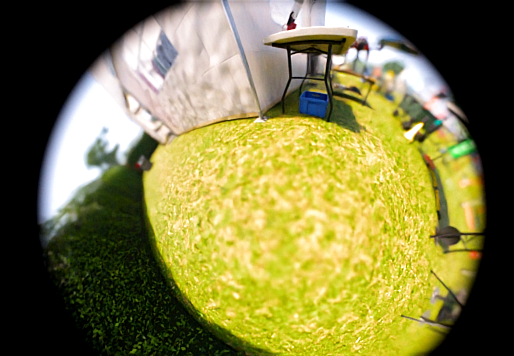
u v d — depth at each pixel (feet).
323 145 1.723
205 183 2.283
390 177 1.062
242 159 2.139
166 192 2.936
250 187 1.898
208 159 2.480
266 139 2.136
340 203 1.405
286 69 1.350
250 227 1.717
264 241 1.603
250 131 2.392
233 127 2.726
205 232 1.941
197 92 1.459
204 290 1.633
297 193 1.646
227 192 2.013
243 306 1.368
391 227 0.894
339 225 1.337
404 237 0.691
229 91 1.519
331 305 0.977
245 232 1.718
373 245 1.000
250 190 1.882
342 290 1.012
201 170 2.489
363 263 1.018
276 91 2.027
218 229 1.865
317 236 1.406
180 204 2.438
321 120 1.923
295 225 1.539
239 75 0.964
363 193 1.289
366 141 1.412
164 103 1.617
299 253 1.419
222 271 1.649
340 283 1.070
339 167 1.531
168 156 4.438
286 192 1.699
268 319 1.181
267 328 1.105
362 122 1.534
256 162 2.013
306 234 1.427
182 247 2.061
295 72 1.740
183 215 2.282
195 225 2.066
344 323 0.703
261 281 1.444
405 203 0.796
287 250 1.479
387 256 0.821
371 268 0.919
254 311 1.294
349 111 1.741
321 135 1.797
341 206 1.390
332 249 1.284
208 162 2.489
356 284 0.947
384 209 1.056
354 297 0.867
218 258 1.732
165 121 3.172
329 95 1.044
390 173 1.068
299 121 2.080
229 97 1.762
